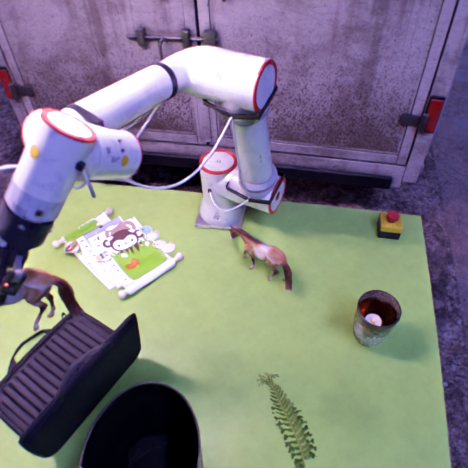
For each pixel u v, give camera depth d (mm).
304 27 1580
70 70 1887
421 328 1172
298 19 1560
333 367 1104
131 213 1473
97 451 745
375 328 1024
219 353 1134
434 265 2212
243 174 1178
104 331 1165
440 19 1457
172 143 2108
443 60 1564
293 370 1100
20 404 1024
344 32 1567
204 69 890
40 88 1987
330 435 991
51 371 1085
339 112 1832
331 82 1733
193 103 1923
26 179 549
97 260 1313
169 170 2724
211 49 901
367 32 1551
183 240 1391
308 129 1926
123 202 1509
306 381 1080
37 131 530
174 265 1312
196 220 1427
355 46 1600
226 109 942
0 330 1178
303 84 1762
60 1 1642
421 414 1017
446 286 2125
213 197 1328
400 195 2556
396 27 1517
